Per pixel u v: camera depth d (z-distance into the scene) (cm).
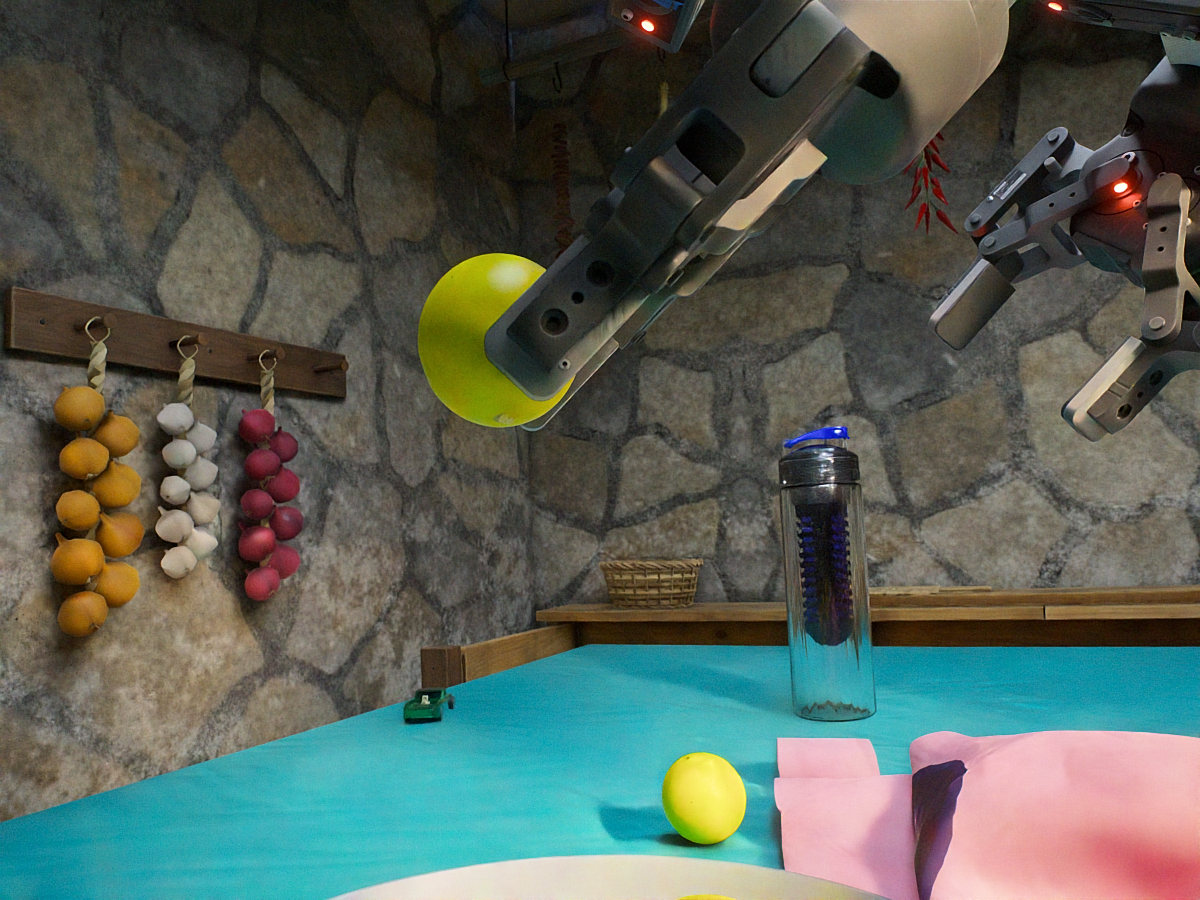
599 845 48.6
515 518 222.0
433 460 195.0
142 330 130.9
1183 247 33.1
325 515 164.9
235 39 154.0
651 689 94.1
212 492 142.9
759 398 204.7
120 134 132.7
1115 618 153.9
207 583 140.1
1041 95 181.5
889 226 193.5
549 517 226.8
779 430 201.9
